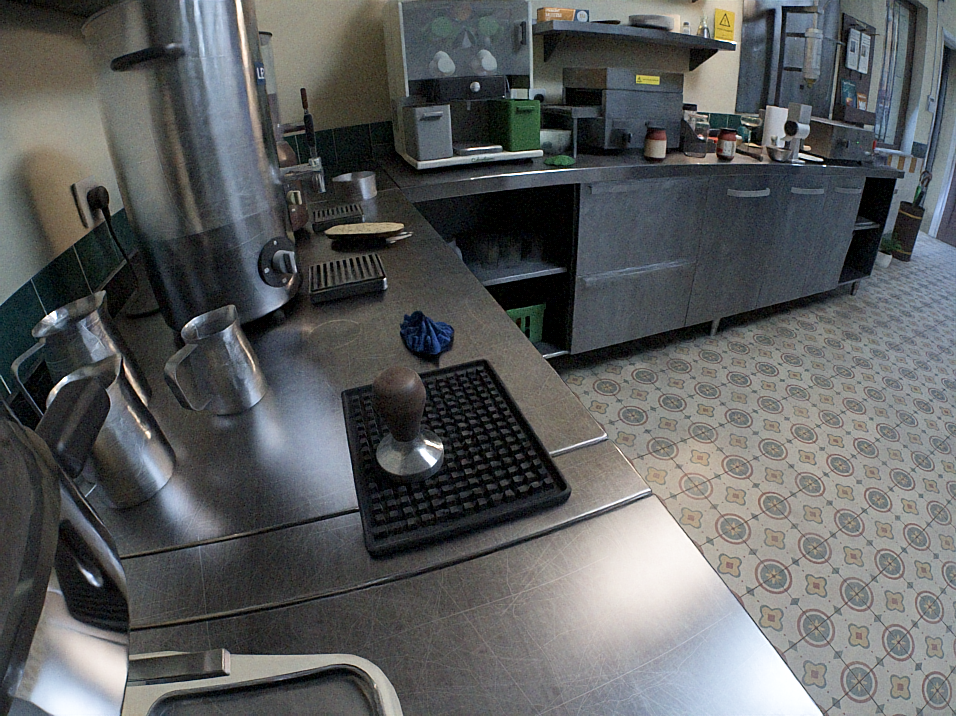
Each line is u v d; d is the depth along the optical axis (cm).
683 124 169.4
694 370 196.3
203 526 32.7
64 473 7.7
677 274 180.6
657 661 23.2
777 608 101.8
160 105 40.5
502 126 144.2
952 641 76.4
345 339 56.5
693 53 190.1
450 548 31.3
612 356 208.9
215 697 18.2
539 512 33.7
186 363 53.7
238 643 24.7
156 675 12.2
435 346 51.3
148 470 34.4
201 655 13.1
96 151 67.4
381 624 26.4
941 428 146.8
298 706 18.4
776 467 144.5
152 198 45.8
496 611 27.1
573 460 37.9
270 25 137.9
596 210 153.1
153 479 34.9
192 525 32.7
